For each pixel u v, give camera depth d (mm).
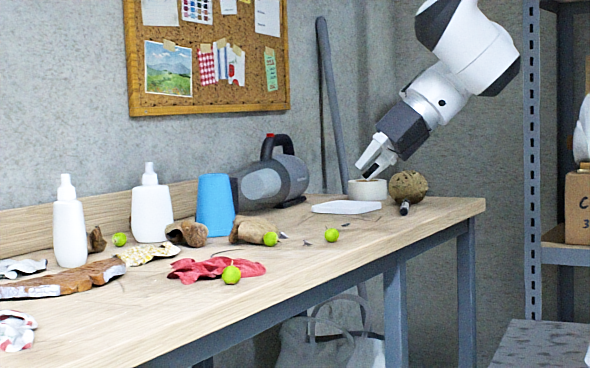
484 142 2409
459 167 2454
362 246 1188
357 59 2278
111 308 867
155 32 1498
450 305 2516
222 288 944
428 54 2465
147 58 1479
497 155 2393
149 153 1505
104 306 877
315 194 1902
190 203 1587
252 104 1782
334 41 2153
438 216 1469
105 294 935
